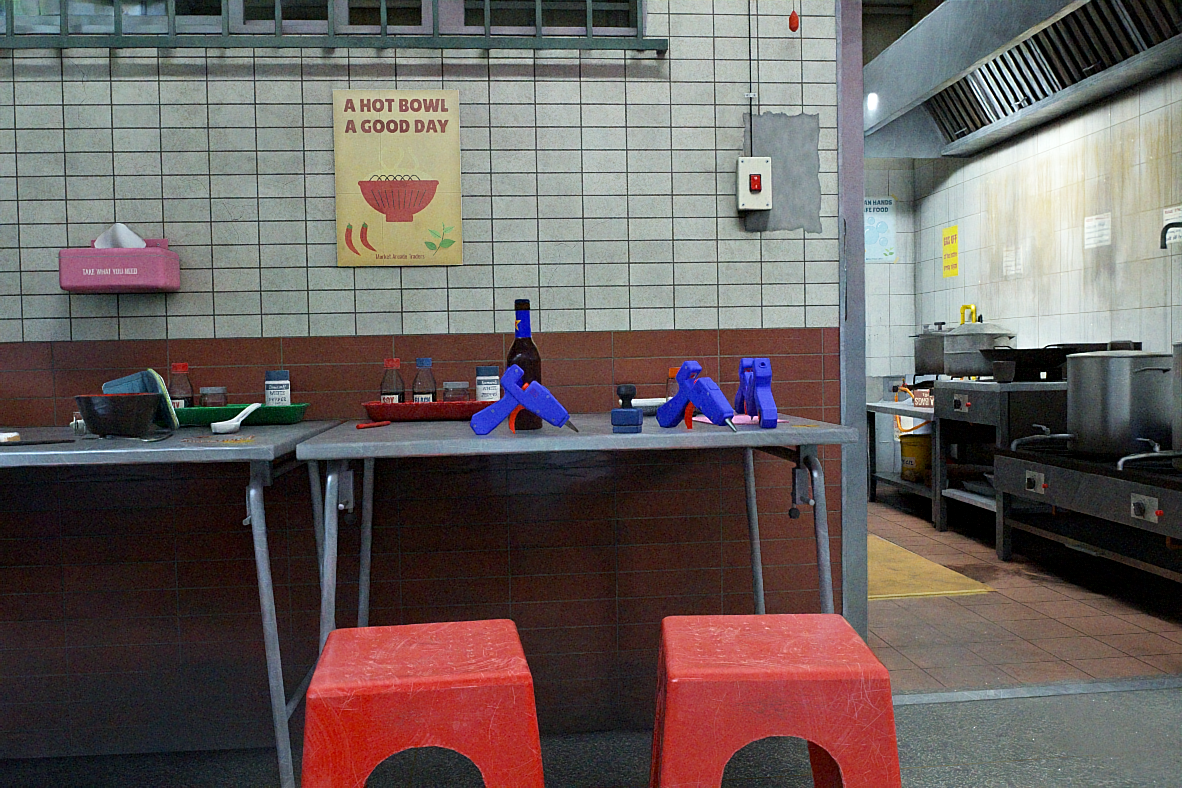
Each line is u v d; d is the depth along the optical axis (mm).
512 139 2169
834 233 2245
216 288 2124
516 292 2184
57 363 2099
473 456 2189
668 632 1383
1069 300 4636
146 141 2098
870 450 5506
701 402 1634
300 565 2164
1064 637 2869
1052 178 4752
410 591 2189
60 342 2098
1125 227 4198
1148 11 3677
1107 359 3504
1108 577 3598
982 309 5491
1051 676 2531
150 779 2009
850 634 1350
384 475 2173
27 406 2097
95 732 2137
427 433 1692
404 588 2187
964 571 3754
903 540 4393
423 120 2146
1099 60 4329
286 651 2169
